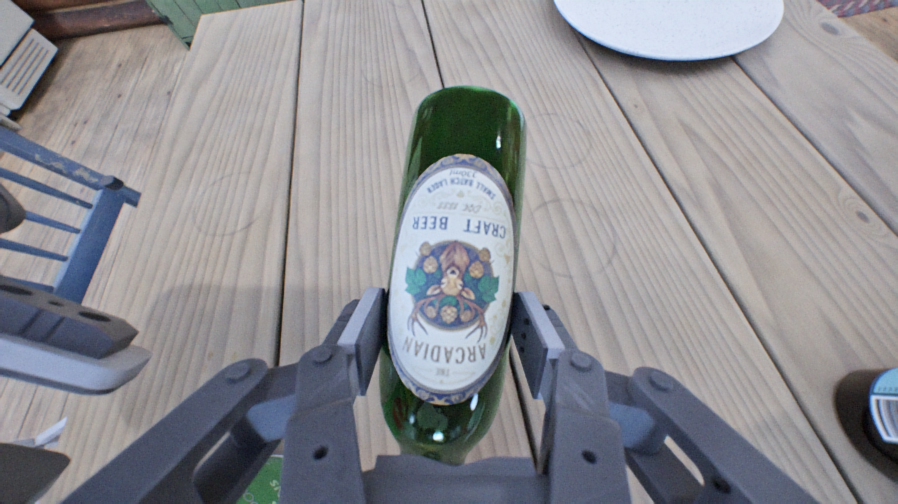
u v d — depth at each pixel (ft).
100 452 0.664
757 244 0.782
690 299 0.732
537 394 0.303
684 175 0.886
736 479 0.170
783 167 0.878
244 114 1.112
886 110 0.946
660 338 0.698
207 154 1.035
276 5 1.428
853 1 5.063
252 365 0.238
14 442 2.418
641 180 0.887
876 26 4.792
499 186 0.348
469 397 0.321
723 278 0.762
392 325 0.348
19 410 3.043
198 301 0.804
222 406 0.202
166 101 5.003
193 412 0.197
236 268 0.840
